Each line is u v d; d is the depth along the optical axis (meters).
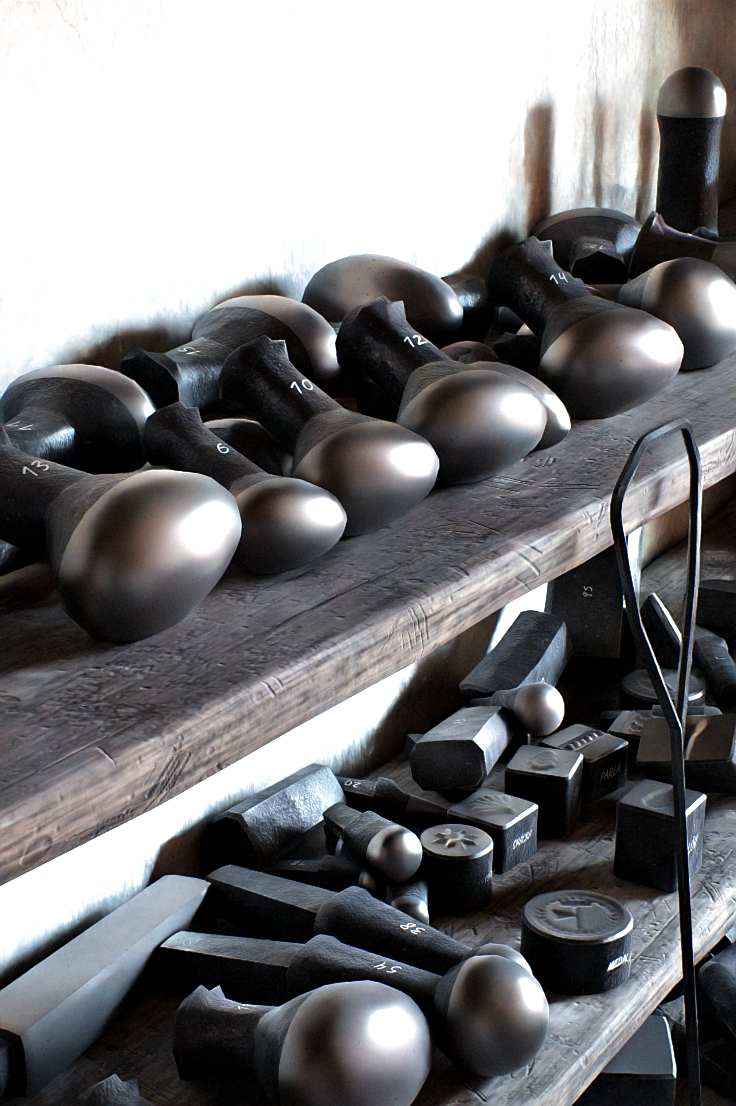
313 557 0.712
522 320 0.978
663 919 1.034
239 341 0.914
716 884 1.072
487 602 0.735
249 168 1.001
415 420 0.809
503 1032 0.863
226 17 0.962
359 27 1.068
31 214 0.864
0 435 0.673
